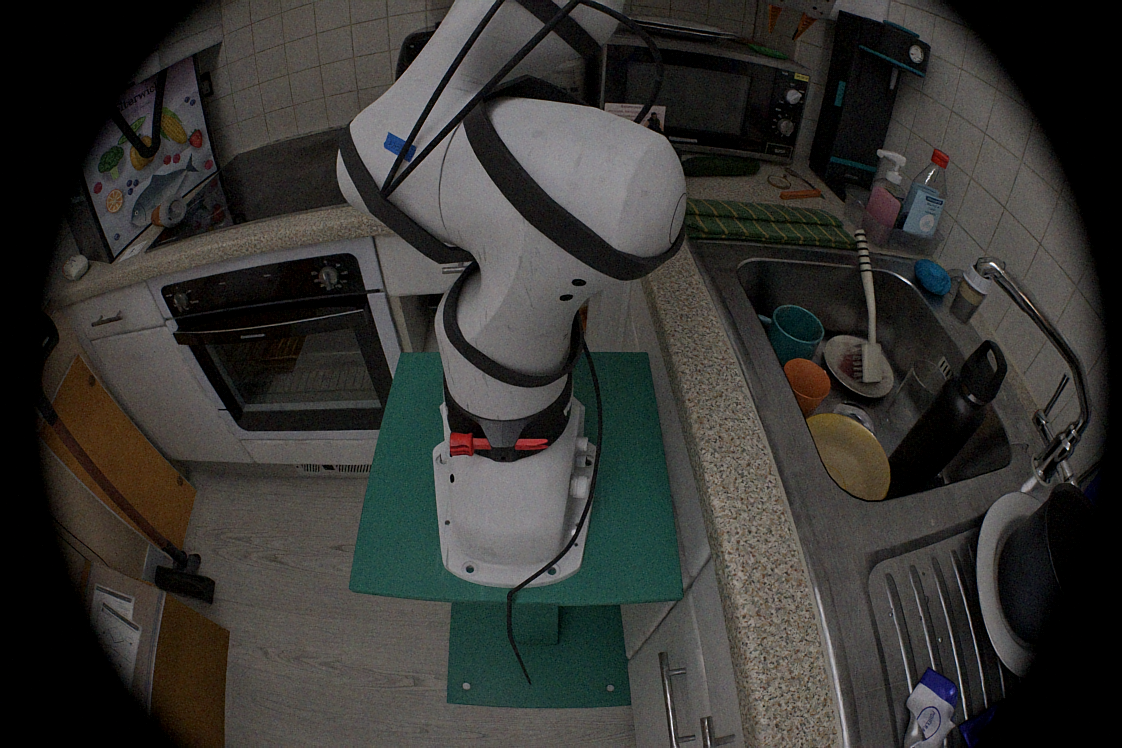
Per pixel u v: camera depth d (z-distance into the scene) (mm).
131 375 921
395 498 512
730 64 751
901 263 702
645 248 257
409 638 1108
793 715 278
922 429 476
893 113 759
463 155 250
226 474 1381
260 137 1049
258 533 1256
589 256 256
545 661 1083
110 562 839
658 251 267
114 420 935
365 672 1027
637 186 233
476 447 413
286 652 1023
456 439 405
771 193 826
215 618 1040
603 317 957
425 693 1011
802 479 420
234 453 1209
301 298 865
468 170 251
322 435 1168
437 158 256
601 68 768
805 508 399
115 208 666
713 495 416
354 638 1087
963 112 547
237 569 1163
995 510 365
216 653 919
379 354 982
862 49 626
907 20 585
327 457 1244
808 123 948
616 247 249
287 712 903
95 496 800
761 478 424
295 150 976
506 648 1101
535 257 269
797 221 729
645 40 215
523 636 1044
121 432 963
